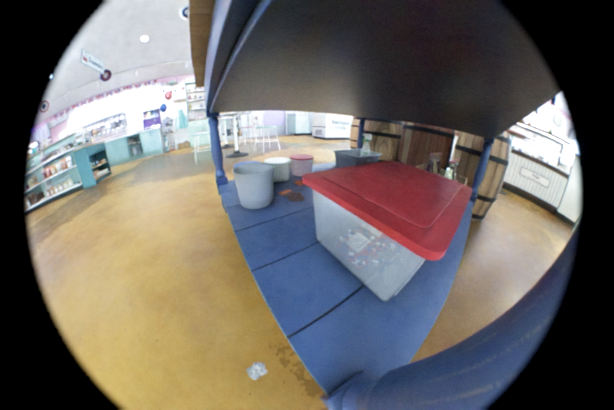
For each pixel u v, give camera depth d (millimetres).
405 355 171
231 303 446
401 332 212
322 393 222
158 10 1010
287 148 3236
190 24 177
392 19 61
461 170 839
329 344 211
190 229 787
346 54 133
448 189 333
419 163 1101
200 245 683
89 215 762
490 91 98
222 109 612
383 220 219
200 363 253
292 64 171
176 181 1515
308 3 58
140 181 1575
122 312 289
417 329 209
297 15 71
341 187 328
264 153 2753
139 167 2411
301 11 66
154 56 2163
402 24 63
